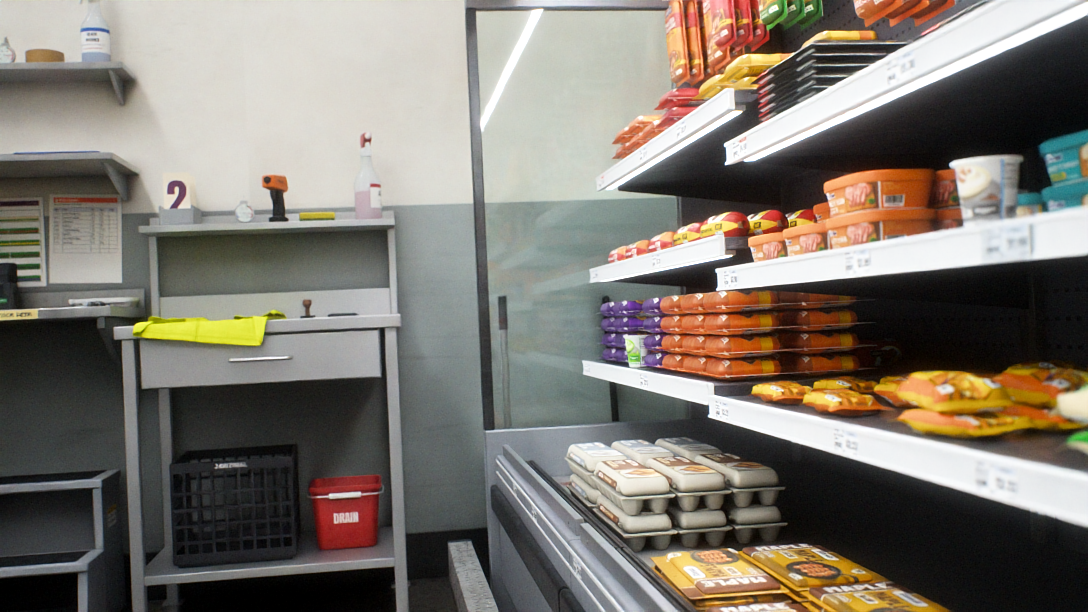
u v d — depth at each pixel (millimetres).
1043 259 1368
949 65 1174
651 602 1327
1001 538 2005
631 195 3609
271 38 3448
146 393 3373
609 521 2155
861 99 1344
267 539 2990
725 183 3113
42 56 3213
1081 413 941
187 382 2883
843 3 2712
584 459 2411
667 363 2305
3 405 3312
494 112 3547
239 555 2974
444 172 3520
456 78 3531
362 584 3445
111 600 3147
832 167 1906
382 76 3497
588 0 3079
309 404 3444
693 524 2035
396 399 2972
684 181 3020
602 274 2888
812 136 1682
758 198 3132
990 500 2145
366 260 3478
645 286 3610
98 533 3086
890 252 1234
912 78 1222
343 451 3457
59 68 3191
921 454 1129
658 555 1993
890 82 1269
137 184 3381
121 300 3222
